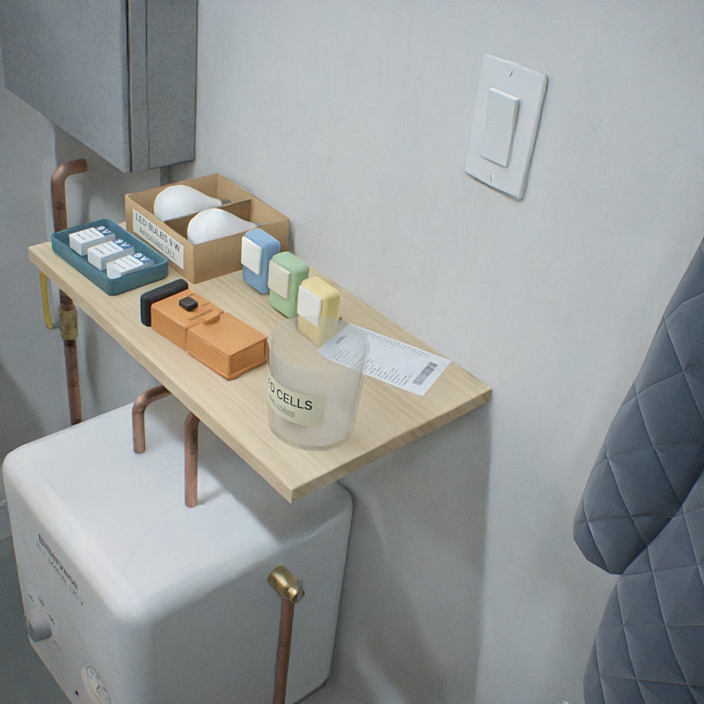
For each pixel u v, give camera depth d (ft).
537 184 2.695
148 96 3.732
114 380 5.499
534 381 2.949
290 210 3.645
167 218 3.605
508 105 2.626
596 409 2.791
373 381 3.053
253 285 3.437
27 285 5.674
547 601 3.224
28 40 4.148
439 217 3.040
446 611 3.696
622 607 2.473
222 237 3.418
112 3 3.492
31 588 4.079
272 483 2.665
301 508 3.745
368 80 3.088
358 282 3.465
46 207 5.473
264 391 2.947
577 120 2.523
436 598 3.720
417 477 3.565
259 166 3.710
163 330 3.110
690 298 2.009
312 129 3.388
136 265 3.371
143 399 3.779
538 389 2.946
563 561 3.102
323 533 3.784
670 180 2.367
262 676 4.027
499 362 3.040
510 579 3.338
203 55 3.764
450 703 3.881
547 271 2.769
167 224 3.521
